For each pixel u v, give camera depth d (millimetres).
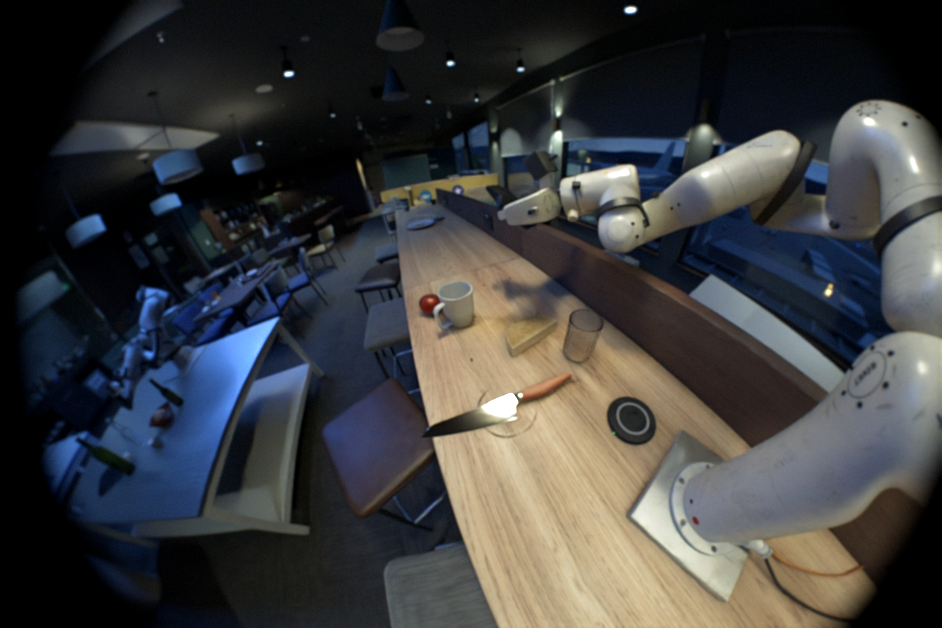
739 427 239
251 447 886
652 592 123
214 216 3016
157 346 554
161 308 660
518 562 177
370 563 664
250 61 881
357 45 1337
